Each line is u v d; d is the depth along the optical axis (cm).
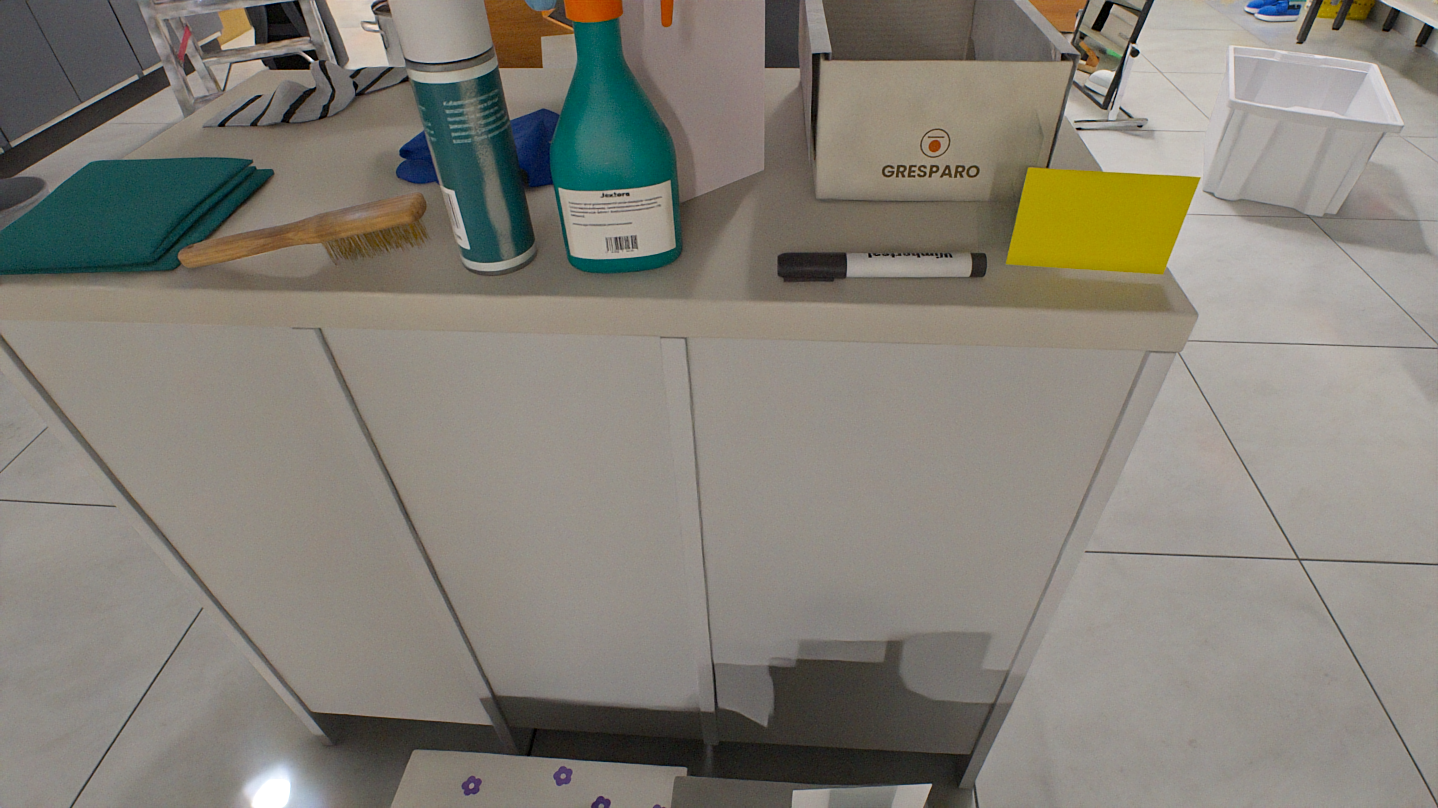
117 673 112.0
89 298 53.3
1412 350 164.9
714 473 61.8
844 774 100.0
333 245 53.7
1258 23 349.0
